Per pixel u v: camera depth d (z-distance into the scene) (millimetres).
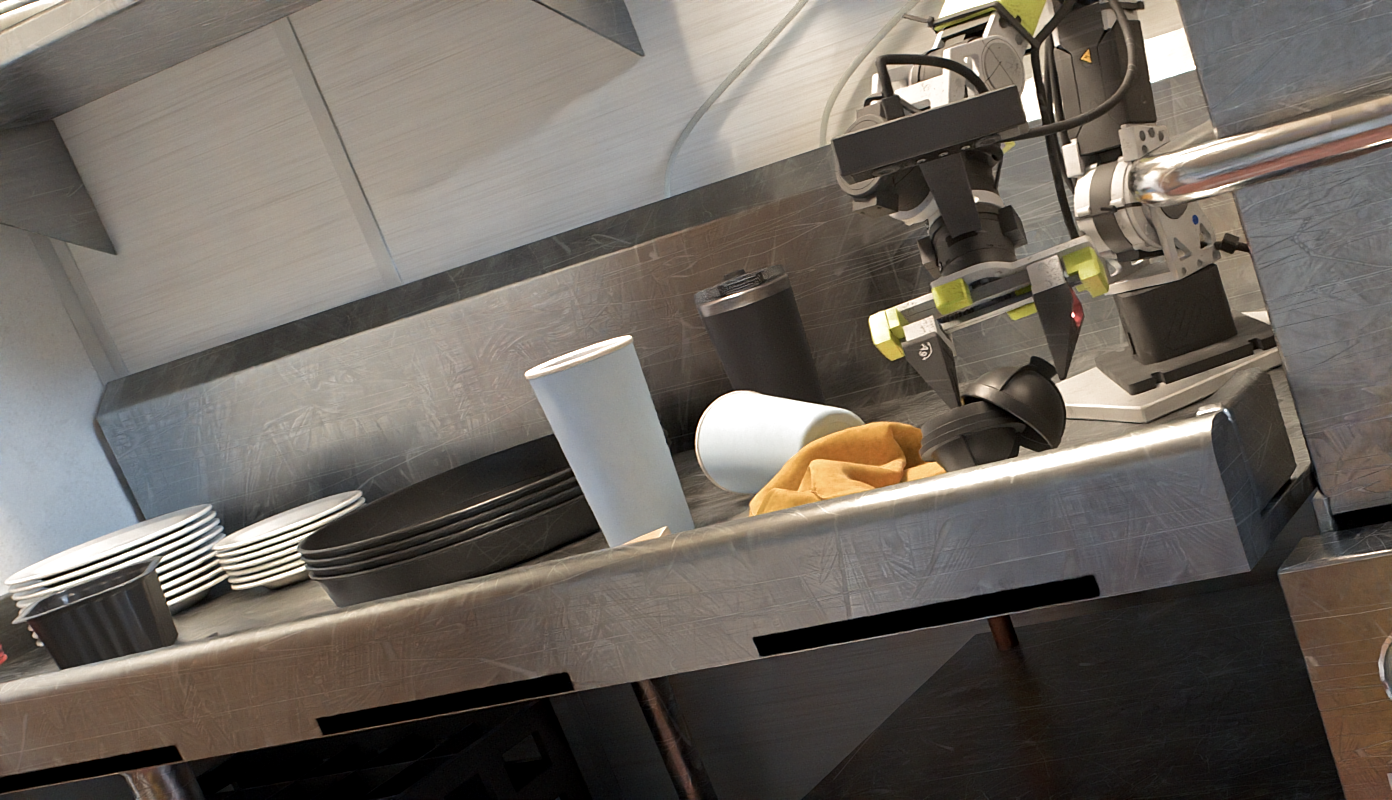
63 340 2344
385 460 2189
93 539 2338
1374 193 993
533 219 2061
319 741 2233
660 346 1978
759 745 2242
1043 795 1438
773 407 1536
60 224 2249
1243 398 1057
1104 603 1983
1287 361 1049
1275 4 973
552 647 1241
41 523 2280
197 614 2034
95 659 1806
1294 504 1101
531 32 1967
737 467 1560
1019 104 1192
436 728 2149
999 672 1762
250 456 2269
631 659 1219
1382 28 958
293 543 1978
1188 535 1030
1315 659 1054
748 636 1175
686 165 1961
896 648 2109
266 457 2260
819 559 1130
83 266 2346
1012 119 1192
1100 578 1062
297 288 2228
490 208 2077
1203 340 1488
